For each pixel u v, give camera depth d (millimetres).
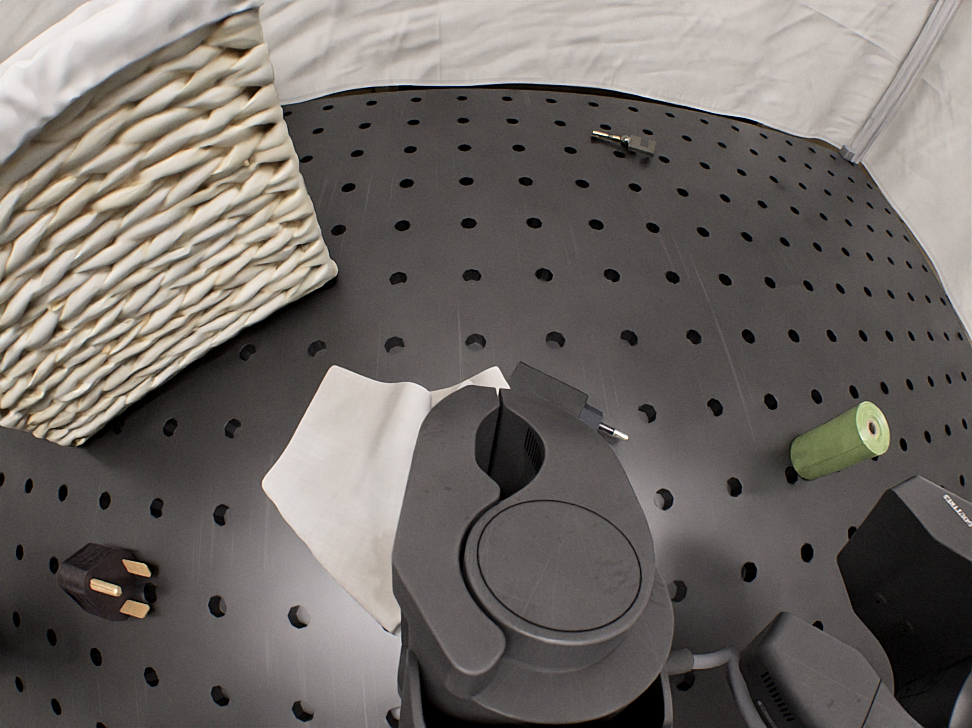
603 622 67
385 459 190
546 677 67
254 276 212
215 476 203
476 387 169
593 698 62
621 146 361
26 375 134
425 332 252
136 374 196
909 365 262
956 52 194
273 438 216
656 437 226
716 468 218
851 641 162
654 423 230
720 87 392
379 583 169
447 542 82
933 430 231
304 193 193
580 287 273
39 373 138
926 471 214
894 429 231
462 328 254
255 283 215
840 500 207
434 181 319
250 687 152
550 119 376
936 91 254
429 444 113
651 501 209
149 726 128
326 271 249
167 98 106
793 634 76
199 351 220
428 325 254
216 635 163
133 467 200
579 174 333
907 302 300
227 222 173
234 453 210
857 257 321
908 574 80
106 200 118
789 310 277
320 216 298
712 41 339
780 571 188
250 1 97
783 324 270
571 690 64
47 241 108
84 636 144
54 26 128
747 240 319
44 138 80
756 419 233
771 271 296
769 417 234
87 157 98
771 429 230
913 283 317
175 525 187
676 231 307
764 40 323
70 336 143
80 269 128
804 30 298
